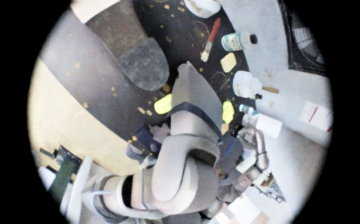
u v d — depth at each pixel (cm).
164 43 21.8
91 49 13.9
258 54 30.7
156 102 26.1
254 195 143.7
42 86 37.9
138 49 12.1
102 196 7.2
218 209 27.3
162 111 24.5
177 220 19.6
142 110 25.0
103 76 17.7
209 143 7.7
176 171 6.2
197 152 11.6
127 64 12.3
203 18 23.2
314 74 12.1
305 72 15.2
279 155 37.3
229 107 37.9
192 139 7.6
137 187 7.8
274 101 40.2
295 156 28.9
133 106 23.5
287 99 31.1
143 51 12.6
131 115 23.9
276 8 10.4
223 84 35.4
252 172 25.3
